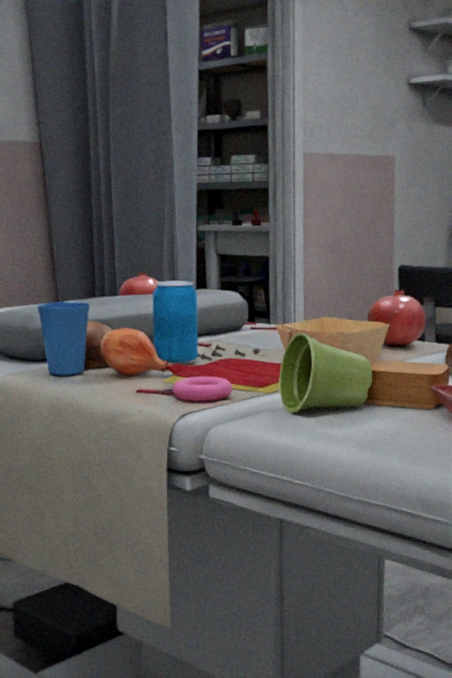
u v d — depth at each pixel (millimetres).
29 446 1246
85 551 1187
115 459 1119
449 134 4601
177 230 2676
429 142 4476
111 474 1127
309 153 3826
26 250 2876
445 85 4404
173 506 1384
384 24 4122
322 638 1350
